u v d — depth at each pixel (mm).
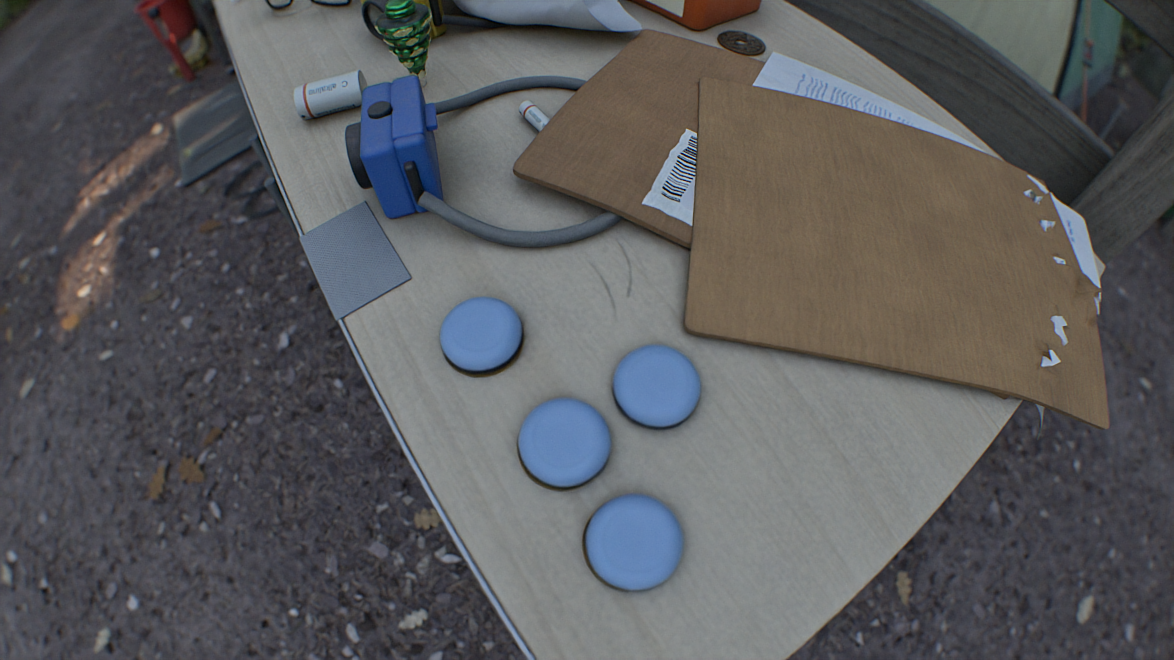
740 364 229
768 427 216
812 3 464
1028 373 219
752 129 286
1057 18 1142
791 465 209
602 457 203
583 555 195
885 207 262
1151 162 218
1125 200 253
